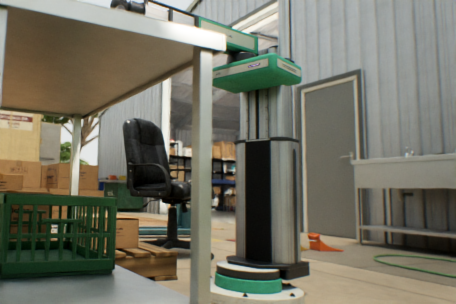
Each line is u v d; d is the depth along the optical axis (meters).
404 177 3.861
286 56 1.869
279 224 1.875
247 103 2.066
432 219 4.187
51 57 1.137
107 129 12.934
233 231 5.416
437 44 4.270
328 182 5.340
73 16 0.844
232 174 15.355
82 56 1.119
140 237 4.243
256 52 1.955
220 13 7.869
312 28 5.800
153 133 3.413
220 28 1.833
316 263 2.910
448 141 4.110
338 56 5.367
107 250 1.319
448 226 4.042
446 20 4.215
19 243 1.164
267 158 1.946
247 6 7.150
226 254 3.206
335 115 5.324
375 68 4.858
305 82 5.806
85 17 0.855
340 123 5.246
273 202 1.901
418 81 4.419
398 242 4.479
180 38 0.948
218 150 14.491
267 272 1.746
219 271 1.843
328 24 5.525
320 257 3.197
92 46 1.040
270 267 1.794
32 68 1.246
